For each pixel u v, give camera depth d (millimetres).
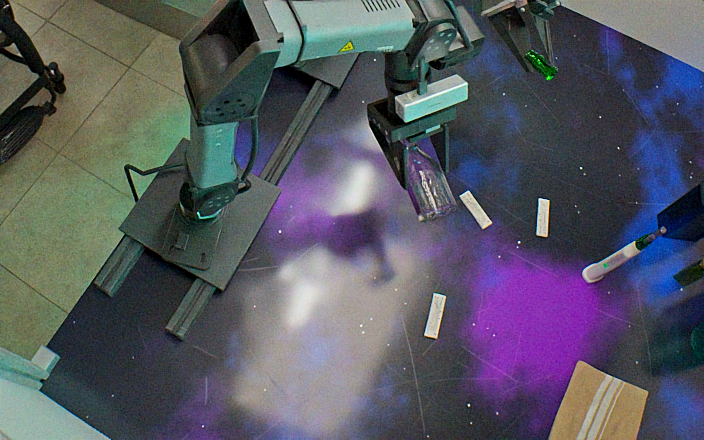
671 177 1034
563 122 1105
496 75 1167
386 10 657
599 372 790
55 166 1889
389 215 969
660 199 1003
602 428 738
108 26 2270
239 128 1055
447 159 803
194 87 612
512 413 763
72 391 750
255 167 1009
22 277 1644
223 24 646
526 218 975
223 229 899
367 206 977
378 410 767
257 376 791
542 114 1115
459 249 936
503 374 803
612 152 1066
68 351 787
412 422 756
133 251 870
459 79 733
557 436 731
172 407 752
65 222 1772
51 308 1596
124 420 732
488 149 1060
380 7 658
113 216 1802
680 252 933
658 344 825
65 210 1797
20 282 1633
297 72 1140
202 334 825
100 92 2084
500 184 1015
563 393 781
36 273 1657
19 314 1571
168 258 853
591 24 1274
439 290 890
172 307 847
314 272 900
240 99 612
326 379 794
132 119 2027
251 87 598
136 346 804
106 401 747
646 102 1146
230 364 800
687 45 1189
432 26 673
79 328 811
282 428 744
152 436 722
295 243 929
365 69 1155
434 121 772
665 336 834
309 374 798
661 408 755
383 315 861
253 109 663
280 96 1103
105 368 778
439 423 755
